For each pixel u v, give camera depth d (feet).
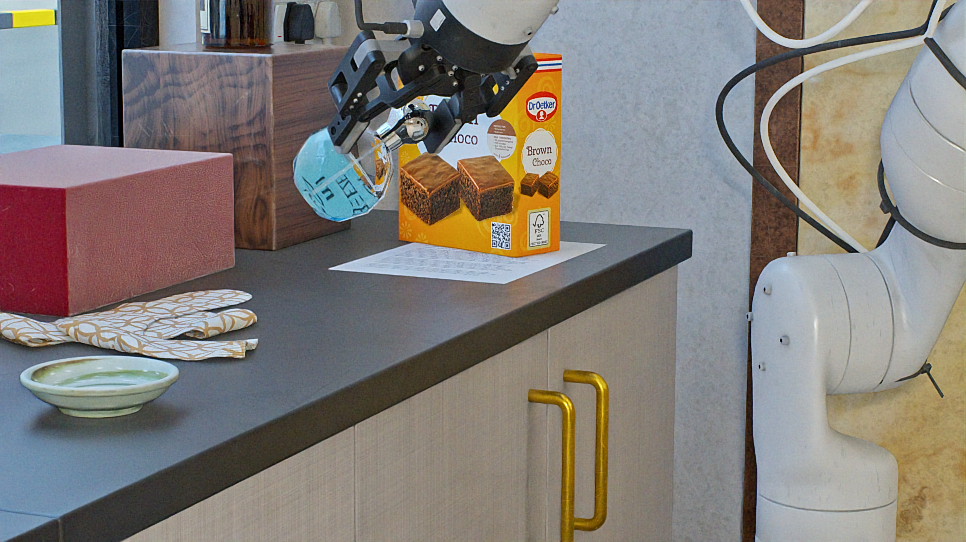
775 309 4.330
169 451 3.846
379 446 4.672
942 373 6.469
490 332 5.126
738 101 7.696
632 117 7.865
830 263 4.343
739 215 7.762
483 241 6.169
